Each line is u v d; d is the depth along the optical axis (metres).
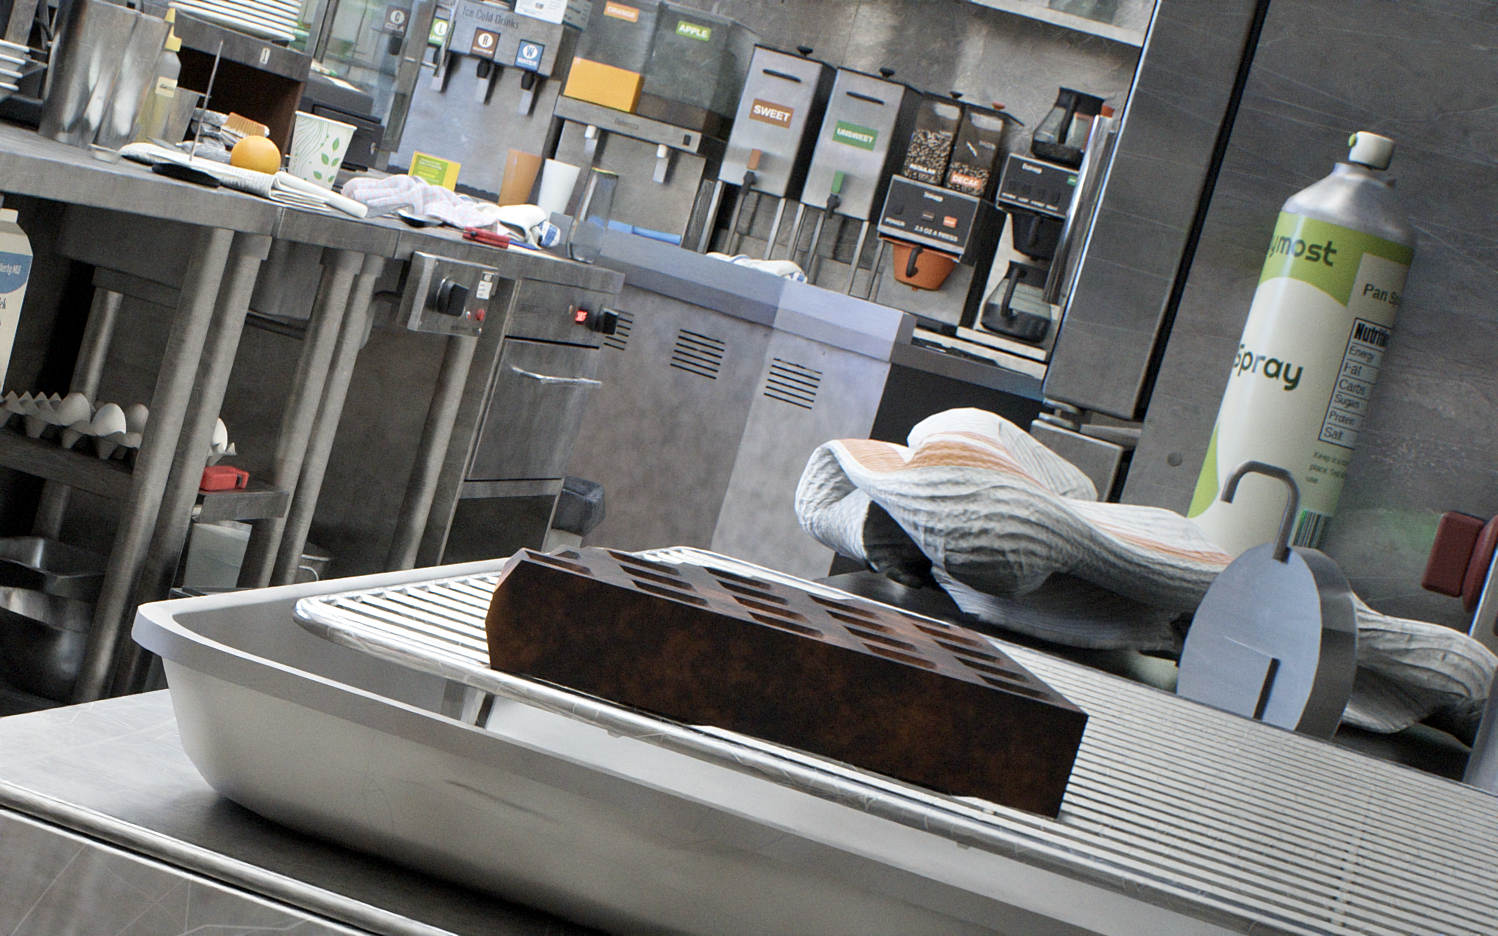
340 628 0.532
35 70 4.680
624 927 0.516
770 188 8.527
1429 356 1.761
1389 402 1.770
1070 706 0.531
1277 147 1.776
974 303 8.688
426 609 0.579
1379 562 1.779
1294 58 1.769
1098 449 1.824
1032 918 0.485
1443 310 1.757
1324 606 0.843
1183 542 1.219
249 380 5.481
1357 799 0.685
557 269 5.500
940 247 8.330
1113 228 1.811
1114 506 1.225
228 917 0.506
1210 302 1.795
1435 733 1.286
